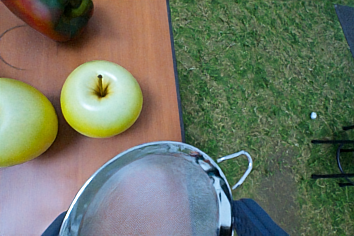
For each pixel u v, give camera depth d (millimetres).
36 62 221
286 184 1156
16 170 190
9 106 134
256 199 1071
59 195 195
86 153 212
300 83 1418
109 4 268
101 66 161
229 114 1162
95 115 153
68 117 158
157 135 241
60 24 198
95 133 165
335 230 1177
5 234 175
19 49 219
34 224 183
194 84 1142
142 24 276
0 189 182
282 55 1437
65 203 195
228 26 1347
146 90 252
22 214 182
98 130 162
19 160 147
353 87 1597
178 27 1210
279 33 1491
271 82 1326
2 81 142
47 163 199
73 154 208
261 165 1138
